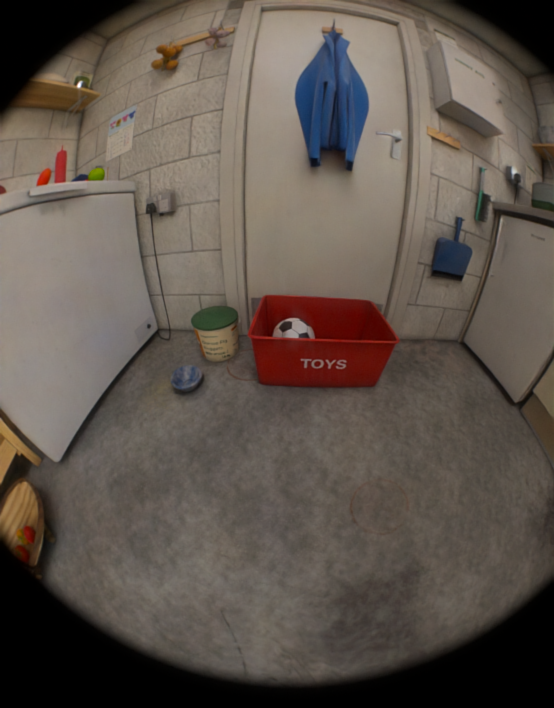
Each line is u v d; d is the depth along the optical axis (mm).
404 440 552
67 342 403
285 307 950
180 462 458
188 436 541
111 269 604
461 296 920
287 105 517
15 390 166
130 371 748
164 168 620
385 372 848
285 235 839
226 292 934
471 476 378
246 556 258
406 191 700
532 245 446
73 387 412
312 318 975
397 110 484
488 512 245
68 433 341
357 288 961
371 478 452
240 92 444
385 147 601
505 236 606
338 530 327
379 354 669
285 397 723
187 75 345
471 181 590
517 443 408
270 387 763
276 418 641
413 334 1059
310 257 890
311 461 510
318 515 367
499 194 579
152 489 359
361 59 329
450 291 910
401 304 947
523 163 408
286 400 711
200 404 661
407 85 381
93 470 327
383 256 871
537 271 444
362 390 758
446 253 763
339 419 643
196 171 648
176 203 717
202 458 485
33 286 247
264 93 477
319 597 164
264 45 291
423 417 624
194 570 194
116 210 549
